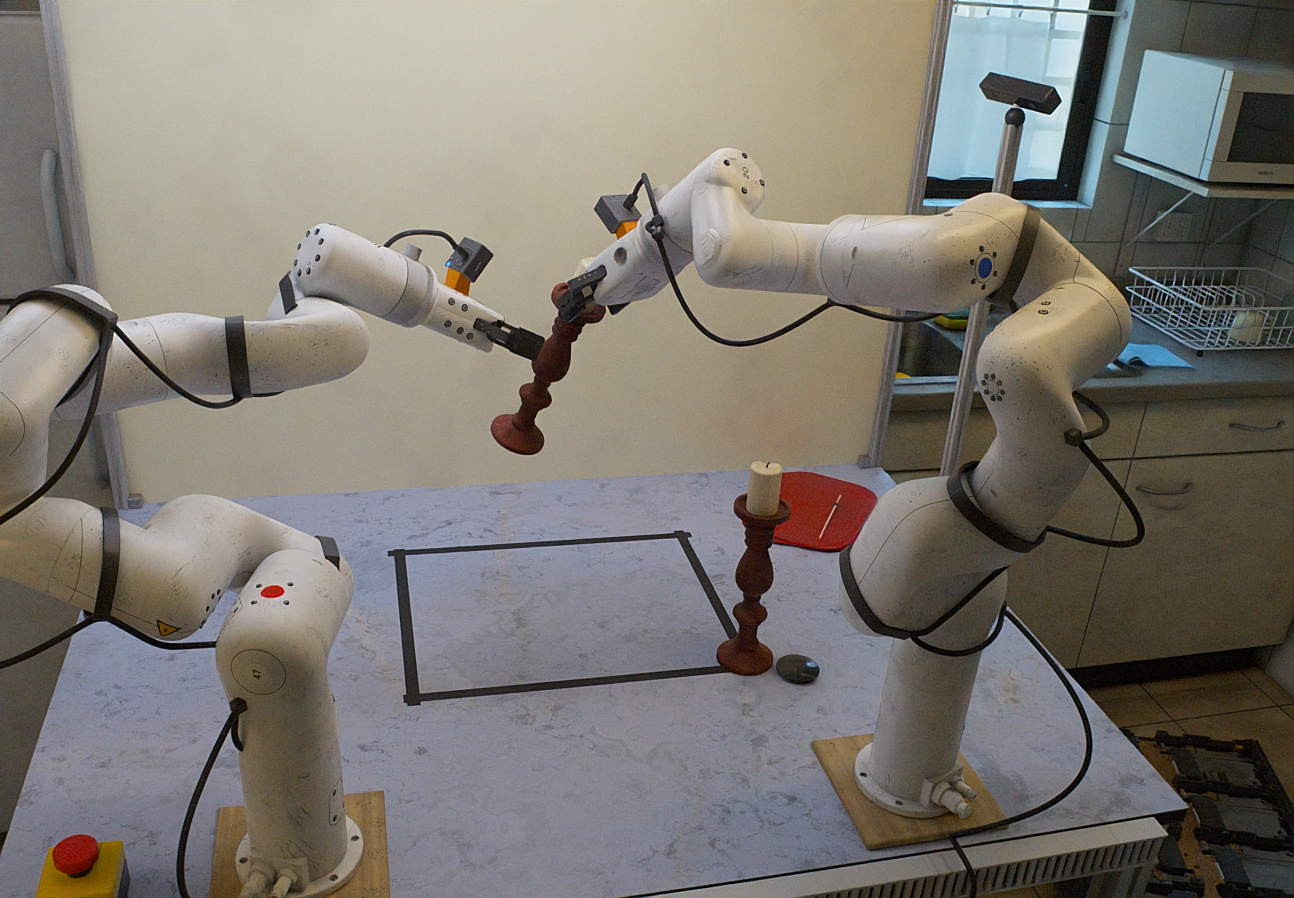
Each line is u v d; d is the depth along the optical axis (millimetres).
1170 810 1306
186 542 1014
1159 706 2953
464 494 1893
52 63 1484
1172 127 2671
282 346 1150
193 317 1146
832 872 1200
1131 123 2817
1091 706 1477
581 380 1888
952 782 1267
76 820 1191
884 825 1247
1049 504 1022
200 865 1149
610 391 1909
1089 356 965
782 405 1999
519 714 1398
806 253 1223
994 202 1023
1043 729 1429
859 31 1742
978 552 1061
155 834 1182
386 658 1482
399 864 1170
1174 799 1323
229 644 985
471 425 1877
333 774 1090
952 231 986
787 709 1438
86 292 1044
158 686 1399
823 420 2032
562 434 1923
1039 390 929
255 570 1089
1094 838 1264
